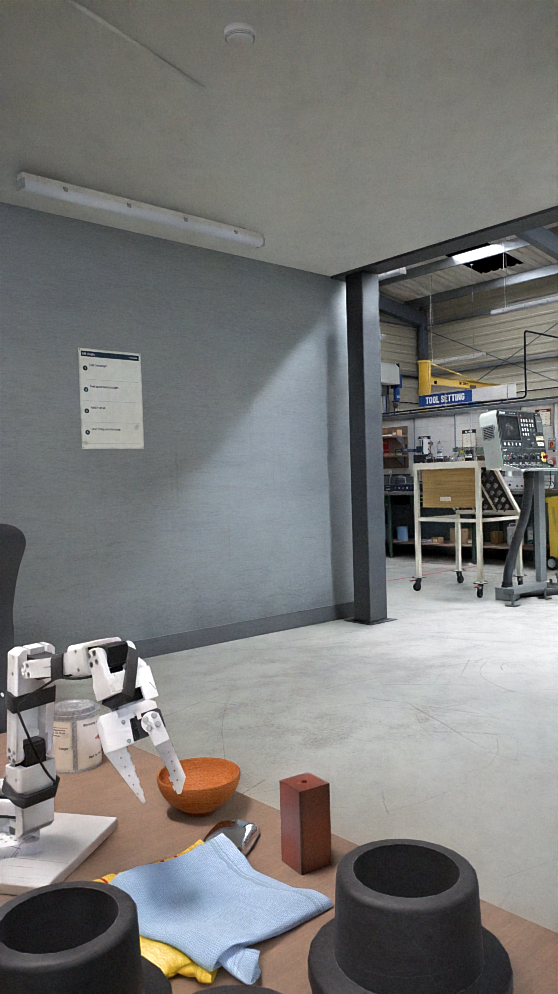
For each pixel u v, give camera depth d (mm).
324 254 5299
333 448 5877
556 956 739
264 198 4226
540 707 3510
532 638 5004
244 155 3666
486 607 6243
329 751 3014
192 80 2946
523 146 3652
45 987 586
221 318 5167
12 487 4200
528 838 2245
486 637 5075
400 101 3184
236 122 3329
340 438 5929
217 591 5128
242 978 706
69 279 4433
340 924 696
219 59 2832
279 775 2781
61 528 4389
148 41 2705
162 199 4199
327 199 4267
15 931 672
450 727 3264
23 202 4187
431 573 8578
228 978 719
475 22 2646
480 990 662
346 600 5961
